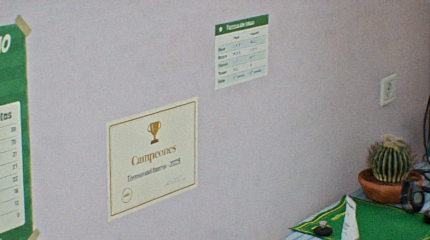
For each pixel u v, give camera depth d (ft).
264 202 8.863
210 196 8.247
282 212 9.109
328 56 9.319
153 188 7.676
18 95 6.505
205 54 7.925
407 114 10.693
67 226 7.029
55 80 6.739
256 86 8.514
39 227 6.825
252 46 8.381
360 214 9.219
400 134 10.638
